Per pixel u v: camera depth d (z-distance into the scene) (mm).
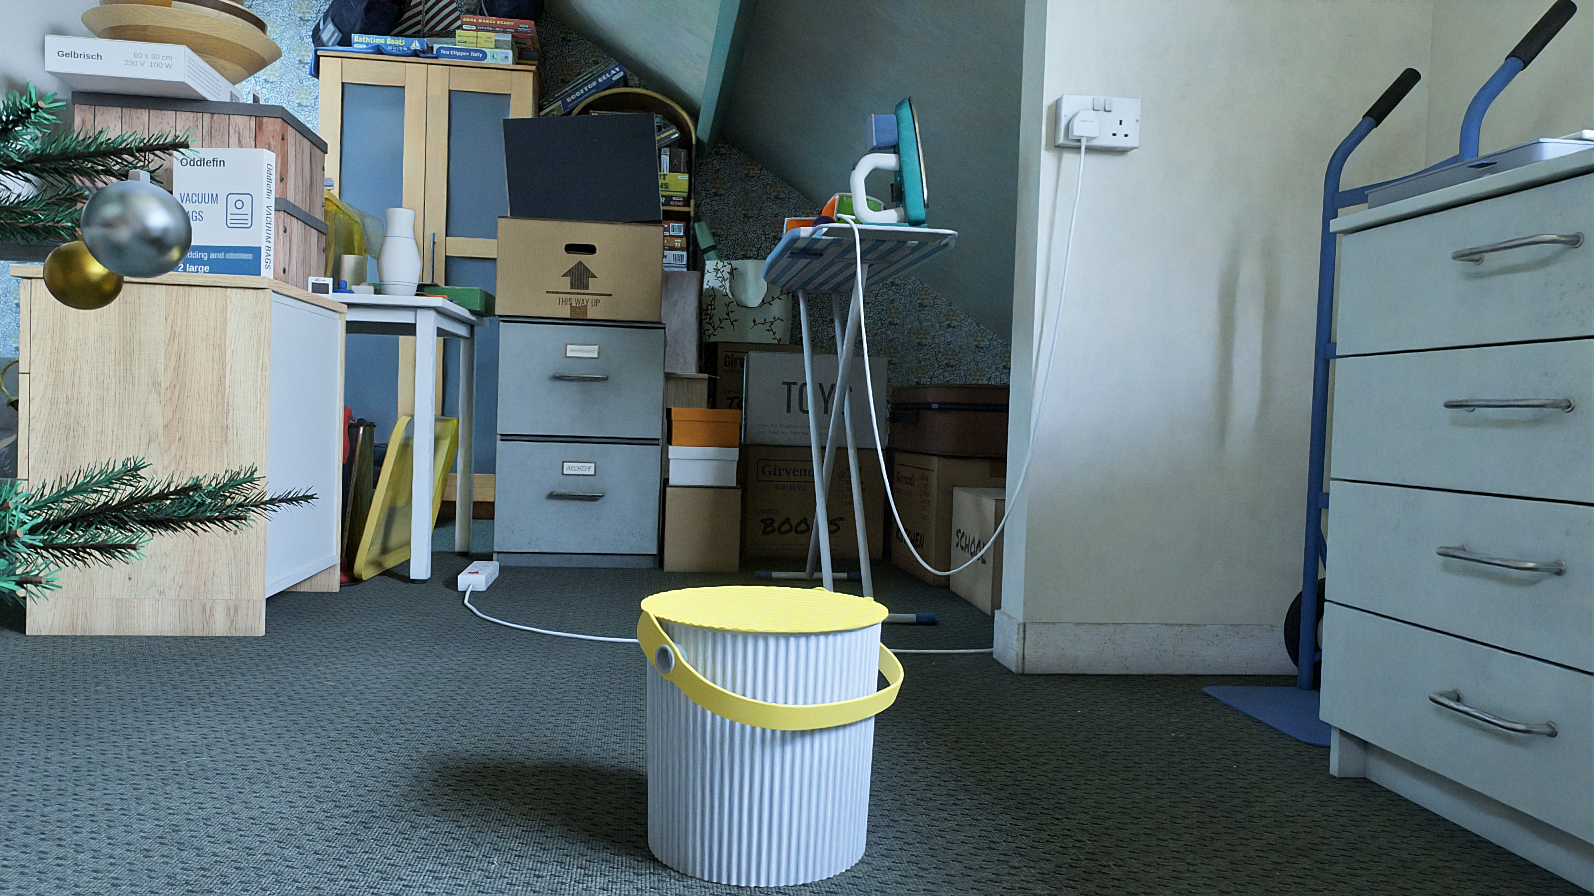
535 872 1074
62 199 896
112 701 1624
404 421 2717
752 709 1020
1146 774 1442
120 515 805
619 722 1599
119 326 2050
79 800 1227
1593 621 1052
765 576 3011
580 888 1042
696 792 1069
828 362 3502
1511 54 1597
